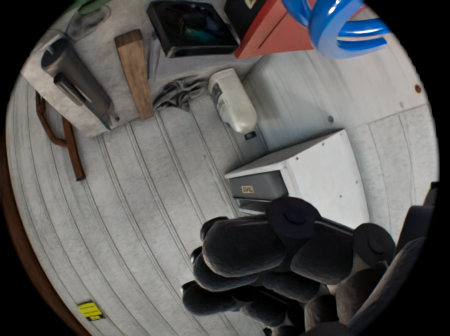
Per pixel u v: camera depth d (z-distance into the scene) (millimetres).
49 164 633
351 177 468
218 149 834
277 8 206
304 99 580
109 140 720
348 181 463
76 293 594
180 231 761
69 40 212
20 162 577
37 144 617
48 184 624
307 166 427
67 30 186
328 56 69
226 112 665
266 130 844
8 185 522
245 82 826
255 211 653
